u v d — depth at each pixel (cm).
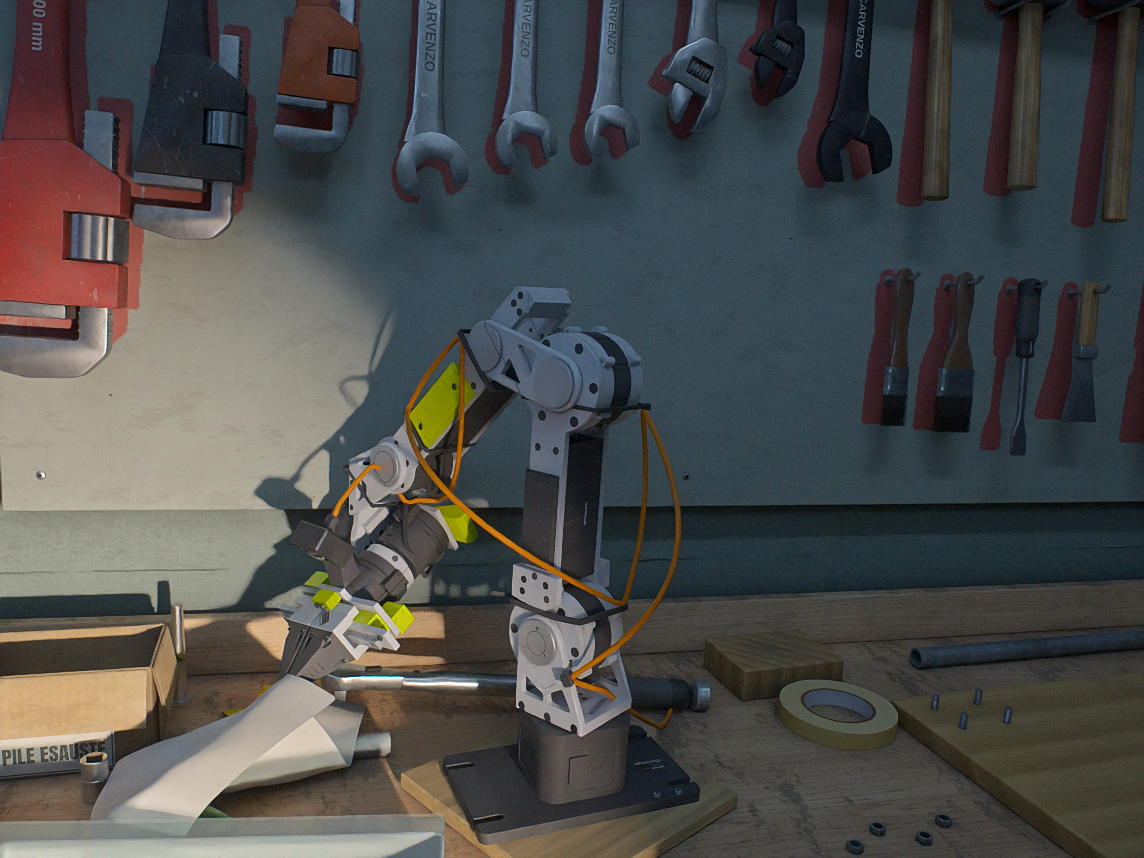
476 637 108.1
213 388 95.7
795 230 108.8
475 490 104.6
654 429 73.7
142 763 77.9
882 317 113.7
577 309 103.9
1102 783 83.3
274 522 103.2
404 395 100.8
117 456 94.5
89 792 75.3
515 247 100.9
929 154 105.8
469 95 96.9
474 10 95.5
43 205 82.6
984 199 114.4
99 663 88.7
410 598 108.7
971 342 117.6
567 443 73.5
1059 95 114.5
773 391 111.8
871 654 117.8
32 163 81.9
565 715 74.9
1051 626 129.5
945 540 126.2
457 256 99.5
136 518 99.4
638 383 74.5
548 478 74.0
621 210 103.2
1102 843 73.7
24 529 96.7
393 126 95.6
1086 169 117.3
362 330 98.4
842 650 118.7
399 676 92.2
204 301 94.0
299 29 86.5
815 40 105.3
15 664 86.2
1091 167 117.5
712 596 117.0
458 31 95.5
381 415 100.5
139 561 100.2
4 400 90.9
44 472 93.0
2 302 83.1
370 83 94.3
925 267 114.0
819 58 105.8
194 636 99.9
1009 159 110.1
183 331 94.0
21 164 81.7
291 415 98.1
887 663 115.1
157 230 86.1
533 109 93.5
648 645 113.9
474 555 109.7
